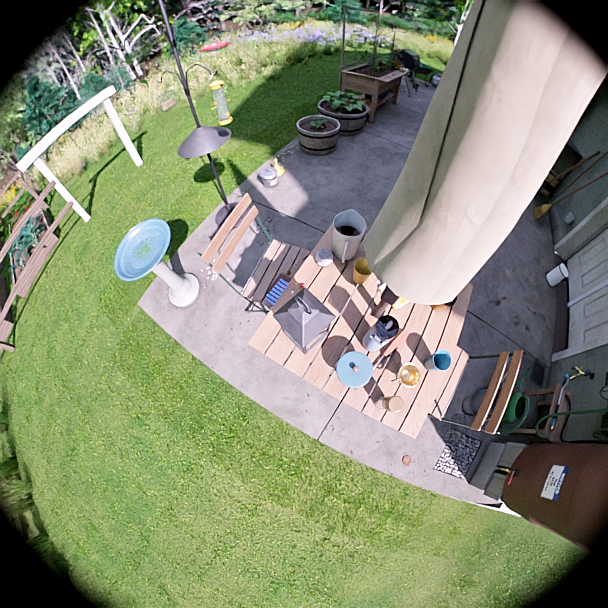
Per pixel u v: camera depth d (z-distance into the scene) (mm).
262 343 975
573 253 1848
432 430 1461
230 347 1699
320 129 2292
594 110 1081
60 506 919
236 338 1725
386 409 745
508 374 864
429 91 3816
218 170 2430
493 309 1803
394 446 1433
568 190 1862
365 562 1047
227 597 828
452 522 1126
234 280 1900
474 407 1472
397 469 1365
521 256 2033
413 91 3677
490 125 176
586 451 501
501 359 966
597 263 1359
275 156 2503
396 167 2448
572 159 1720
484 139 196
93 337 1693
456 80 175
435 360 936
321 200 2216
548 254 2072
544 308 1801
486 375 1592
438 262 404
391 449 1426
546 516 474
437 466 1360
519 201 243
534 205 2407
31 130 2490
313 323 764
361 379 829
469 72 150
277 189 2279
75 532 836
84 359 1613
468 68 148
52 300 1842
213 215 2166
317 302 806
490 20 81
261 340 980
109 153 2957
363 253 1133
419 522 1173
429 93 3743
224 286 1880
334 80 3695
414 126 2911
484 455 1327
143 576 794
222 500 1266
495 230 304
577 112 99
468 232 327
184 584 839
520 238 2131
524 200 242
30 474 963
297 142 2617
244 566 1008
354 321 1010
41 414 1304
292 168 2408
